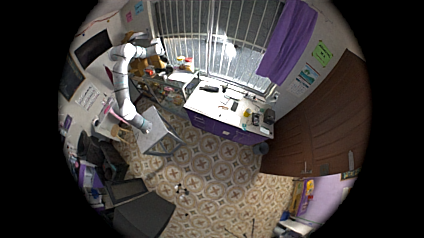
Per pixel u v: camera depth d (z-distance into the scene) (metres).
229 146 1.473
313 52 0.343
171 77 0.947
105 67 0.578
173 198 0.796
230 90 1.147
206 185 1.035
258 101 1.118
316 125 0.490
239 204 0.827
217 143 1.488
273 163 0.977
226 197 0.919
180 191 0.905
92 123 0.440
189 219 0.577
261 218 0.557
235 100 1.093
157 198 0.653
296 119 0.868
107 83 0.751
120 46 0.192
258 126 0.907
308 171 0.353
